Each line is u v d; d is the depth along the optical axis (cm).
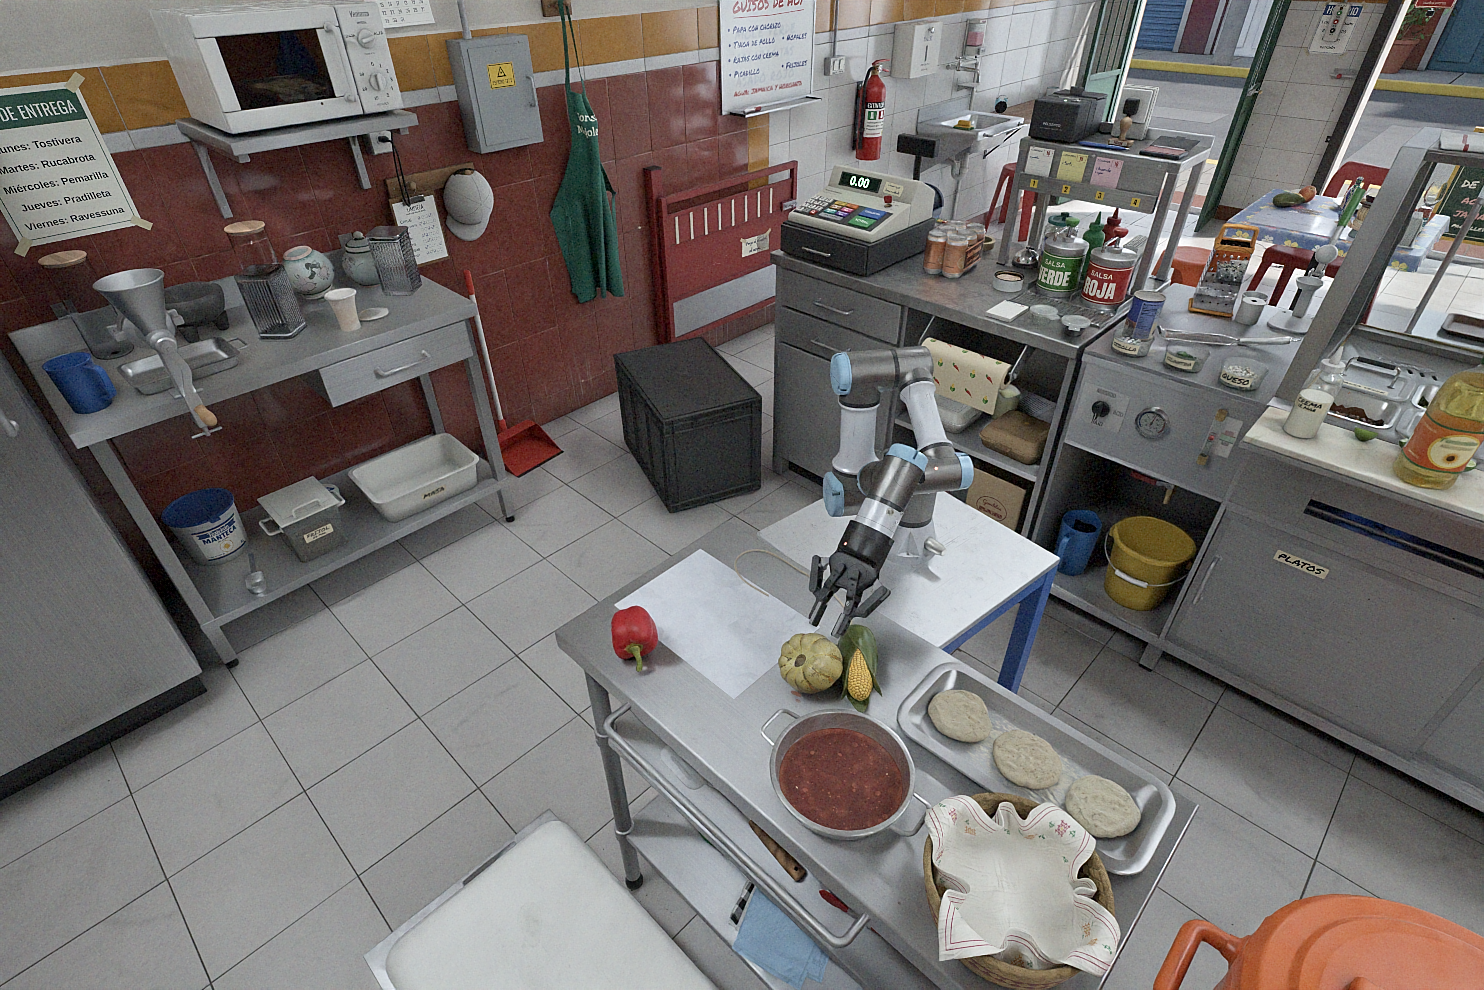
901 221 243.7
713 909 152.4
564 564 272.5
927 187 246.3
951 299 226.0
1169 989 81.0
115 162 207.3
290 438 271.3
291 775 205.5
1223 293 210.7
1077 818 99.2
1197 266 376.7
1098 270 210.9
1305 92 509.1
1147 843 95.6
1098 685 225.5
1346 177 392.4
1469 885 177.3
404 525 259.7
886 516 114.7
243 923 174.8
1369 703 188.7
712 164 358.3
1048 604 252.7
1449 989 69.9
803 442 293.2
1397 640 177.9
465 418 319.5
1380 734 190.1
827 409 276.0
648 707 116.3
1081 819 99.0
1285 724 213.6
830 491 144.4
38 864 186.8
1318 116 509.8
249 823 194.6
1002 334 213.4
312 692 228.0
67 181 201.8
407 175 261.2
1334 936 74.0
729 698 117.4
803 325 266.0
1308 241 318.0
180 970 167.1
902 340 241.2
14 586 175.8
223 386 198.5
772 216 391.3
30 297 206.3
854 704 115.1
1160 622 226.5
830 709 110.6
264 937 172.3
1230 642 207.4
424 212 266.8
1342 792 196.8
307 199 243.9
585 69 293.2
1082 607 235.6
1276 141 531.2
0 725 185.5
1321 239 314.8
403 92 251.1
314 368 213.0
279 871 184.4
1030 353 213.6
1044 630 243.4
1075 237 222.2
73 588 184.5
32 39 187.4
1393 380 178.6
